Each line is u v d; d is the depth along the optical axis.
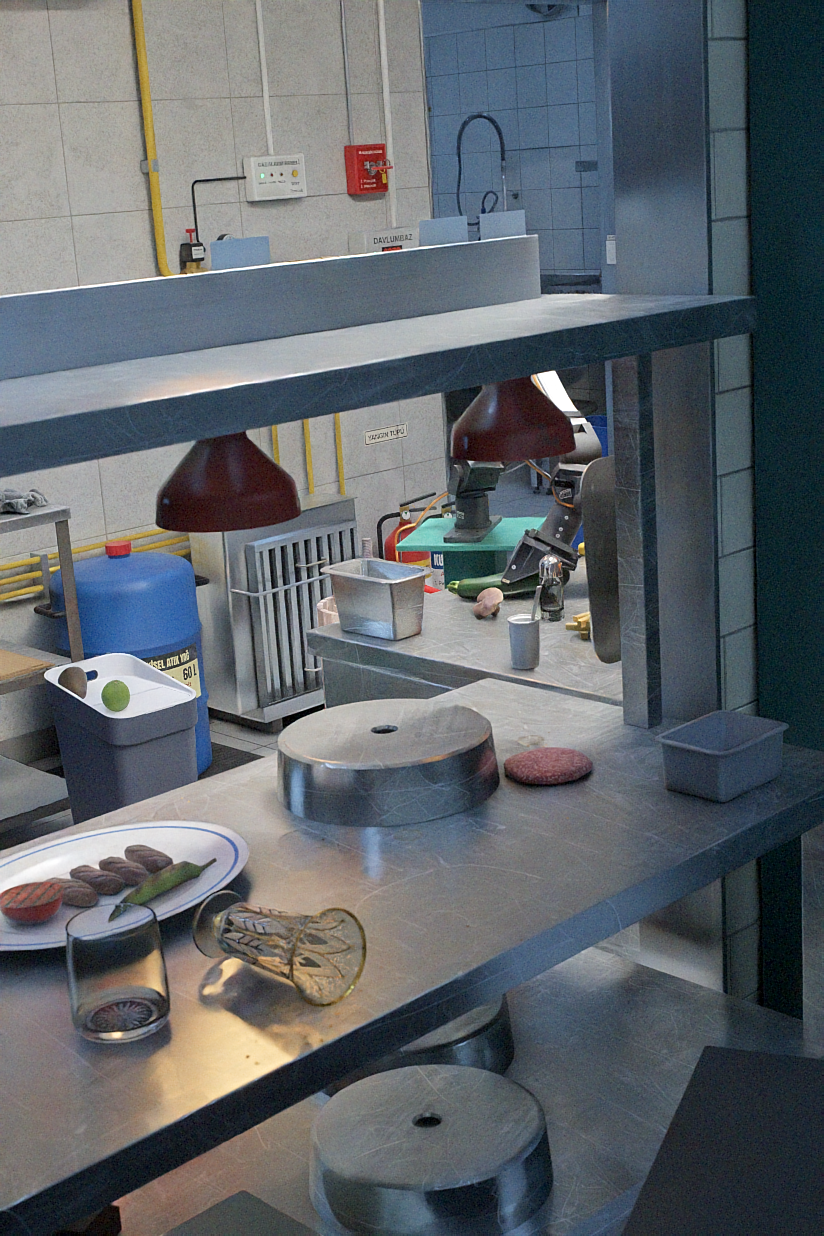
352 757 1.914
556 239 8.892
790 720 2.184
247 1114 1.387
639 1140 1.889
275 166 5.282
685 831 1.827
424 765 1.892
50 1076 1.414
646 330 1.835
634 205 2.081
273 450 5.490
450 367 1.642
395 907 1.689
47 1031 1.490
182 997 1.534
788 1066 1.549
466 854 1.805
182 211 5.126
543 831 1.853
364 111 5.557
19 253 4.773
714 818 1.857
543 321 1.832
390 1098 1.874
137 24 4.869
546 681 2.443
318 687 5.316
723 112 2.020
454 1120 1.823
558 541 2.875
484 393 1.909
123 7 4.894
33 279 4.814
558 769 1.986
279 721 5.147
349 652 2.728
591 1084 2.008
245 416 1.480
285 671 5.216
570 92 8.622
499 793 1.971
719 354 2.080
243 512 1.608
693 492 2.113
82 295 1.676
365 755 1.918
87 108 4.858
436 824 1.892
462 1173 1.728
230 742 5.082
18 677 4.164
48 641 5.009
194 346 1.775
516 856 1.792
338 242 5.557
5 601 4.893
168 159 5.067
